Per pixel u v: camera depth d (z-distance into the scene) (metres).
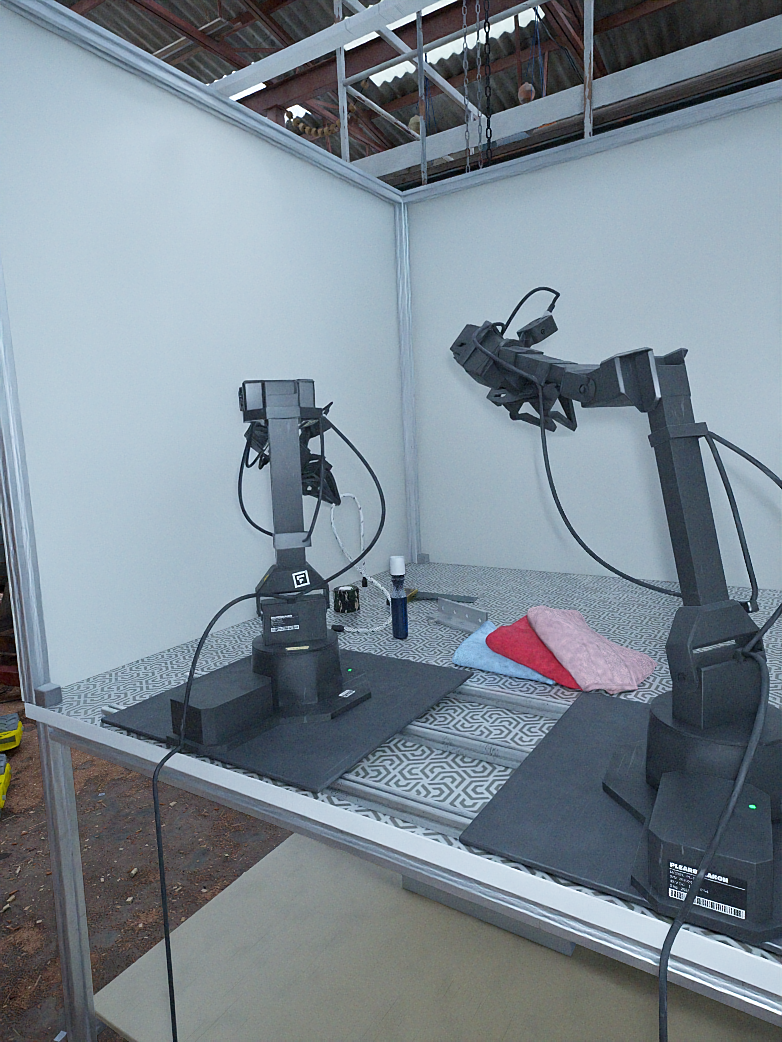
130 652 1.204
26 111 1.026
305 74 7.861
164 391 1.248
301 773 0.727
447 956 1.199
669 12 7.819
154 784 0.748
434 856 0.643
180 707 0.806
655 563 1.648
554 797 0.658
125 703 1.017
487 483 1.870
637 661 1.015
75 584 1.111
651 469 1.625
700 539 0.640
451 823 0.642
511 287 1.759
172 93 1.248
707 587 0.635
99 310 1.133
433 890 1.336
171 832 2.008
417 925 1.276
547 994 1.114
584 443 1.706
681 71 2.375
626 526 1.675
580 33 7.778
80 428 1.110
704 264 1.508
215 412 1.354
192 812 2.109
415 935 1.251
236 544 1.414
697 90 2.387
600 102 2.530
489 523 1.882
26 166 1.027
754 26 2.247
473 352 0.911
